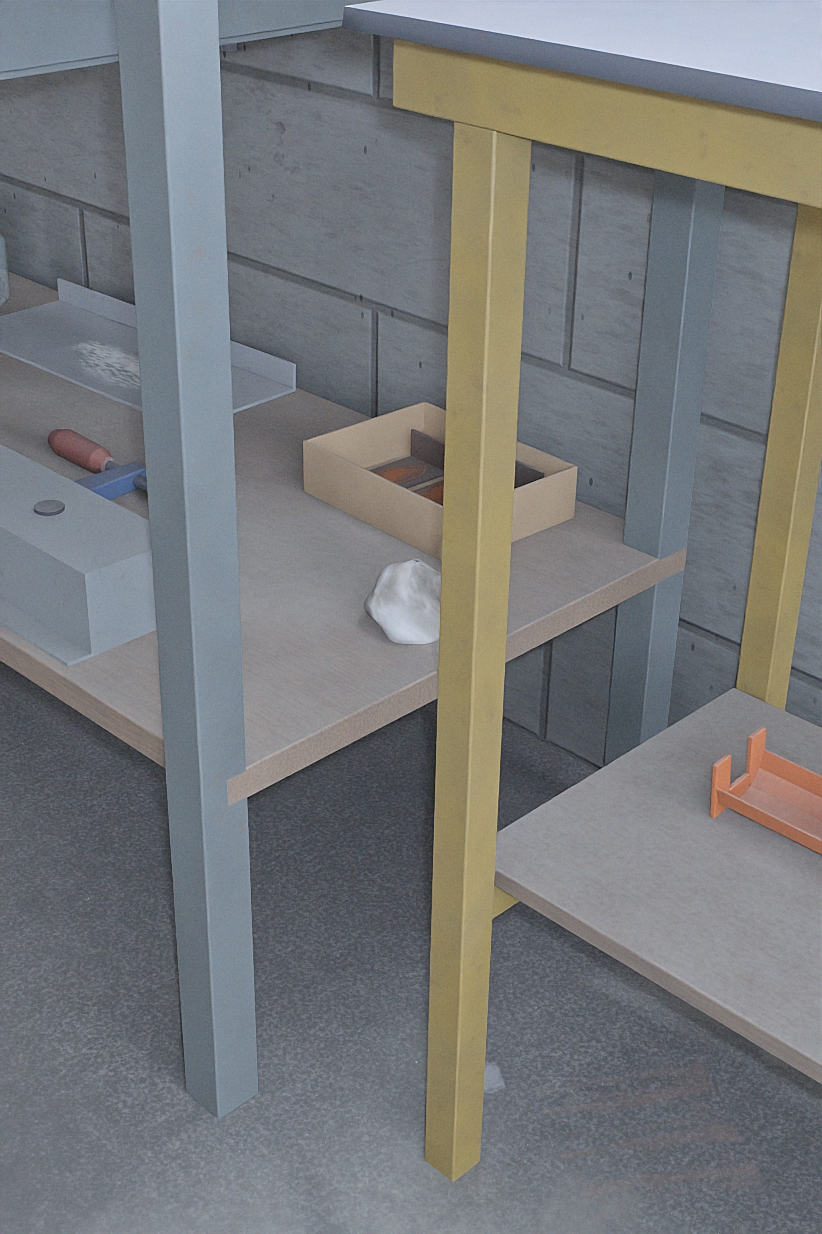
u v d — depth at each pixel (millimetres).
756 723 1275
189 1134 1259
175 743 1129
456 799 1066
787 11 810
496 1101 1293
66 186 2005
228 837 1163
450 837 1084
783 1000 1007
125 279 1984
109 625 1279
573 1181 1226
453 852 1087
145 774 1671
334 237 1700
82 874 1530
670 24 774
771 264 1344
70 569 1256
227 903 1187
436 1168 1231
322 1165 1235
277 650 1290
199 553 1046
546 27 764
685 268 1313
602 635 1619
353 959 1434
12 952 1435
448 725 1047
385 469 1572
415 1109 1285
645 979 1418
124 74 925
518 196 888
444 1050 1172
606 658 1626
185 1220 1189
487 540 976
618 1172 1234
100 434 1652
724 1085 1312
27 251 2114
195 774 1124
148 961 1428
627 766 1222
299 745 1182
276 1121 1272
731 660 1514
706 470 1461
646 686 1497
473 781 1055
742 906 1084
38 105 1990
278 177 1730
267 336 1830
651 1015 1379
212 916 1181
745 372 1397
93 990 1395
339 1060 1329
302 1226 1186
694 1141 1261
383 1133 1263
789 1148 1256
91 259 2020
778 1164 1243
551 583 1393
